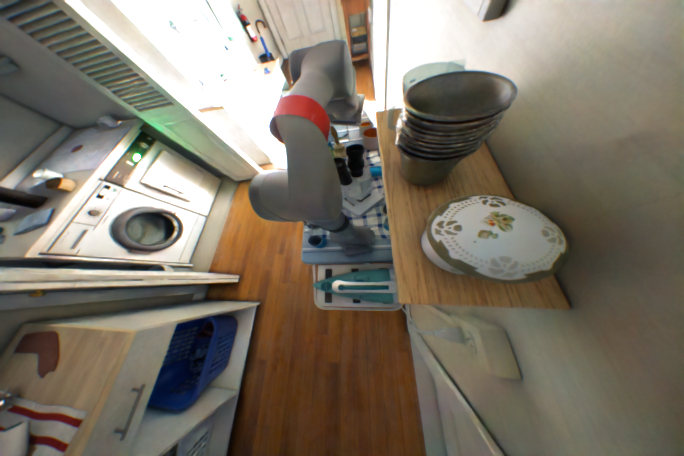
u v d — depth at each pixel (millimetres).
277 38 3159
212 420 1071
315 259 607
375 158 762
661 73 109
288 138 143
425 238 190
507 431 281
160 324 769
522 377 241
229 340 1221
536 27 182
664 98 108
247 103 1723
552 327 192
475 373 367
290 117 144
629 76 122
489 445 303
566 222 169
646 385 126
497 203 155
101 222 1170
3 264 1186
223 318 1231
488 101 166
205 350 1200
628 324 132
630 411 135
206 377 1028
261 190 157
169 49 1141
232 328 1251
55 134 1414
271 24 2984
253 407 1128
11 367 666
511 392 265
